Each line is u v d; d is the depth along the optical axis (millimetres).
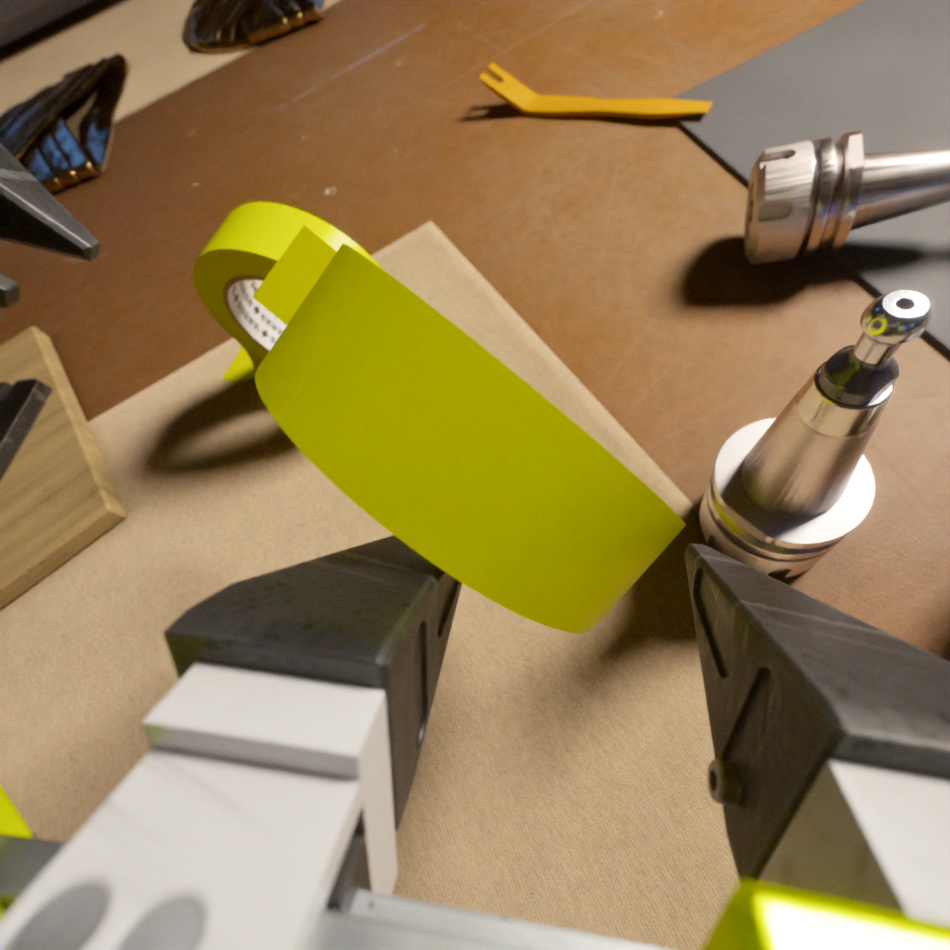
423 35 479
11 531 283
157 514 282
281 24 539
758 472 160
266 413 298
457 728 196
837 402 123
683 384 244
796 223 230
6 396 327
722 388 238
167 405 322
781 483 153
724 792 69
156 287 389
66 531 274
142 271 404
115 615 257
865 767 50
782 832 58
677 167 316
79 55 658
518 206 334
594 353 265
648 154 328
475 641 210
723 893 157
